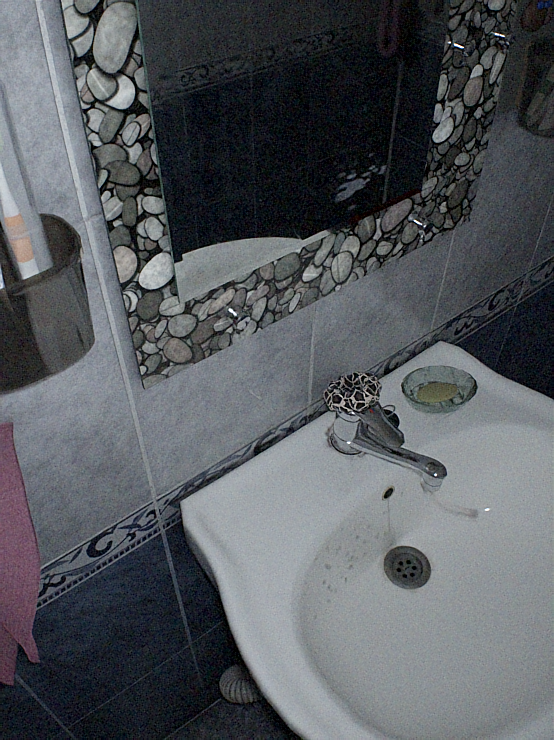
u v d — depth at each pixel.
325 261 0.713
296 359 0.814
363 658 0.808
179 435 0.751
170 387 0.690
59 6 0.398
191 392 0.718
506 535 0.940
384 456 0.823
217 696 1.403
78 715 1.025
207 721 1.385
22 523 0.559
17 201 0.461
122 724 1.163
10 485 0.558
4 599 0.559
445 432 0.916
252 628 0.712
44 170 0.461
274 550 0.787
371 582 0.917
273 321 0.717
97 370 0.608
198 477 0.829
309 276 0.711
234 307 0.658
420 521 0.970
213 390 0.742
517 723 0.648
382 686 0.772
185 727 1.376
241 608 0.728
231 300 0.652
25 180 0.456
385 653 0.824
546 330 1.355
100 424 0.654
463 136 0.740
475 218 0.890
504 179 0.879
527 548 0.916
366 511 0.870
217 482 0.847
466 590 0.898
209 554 0.771
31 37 0.399
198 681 1.271
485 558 0.929
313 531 0.806
